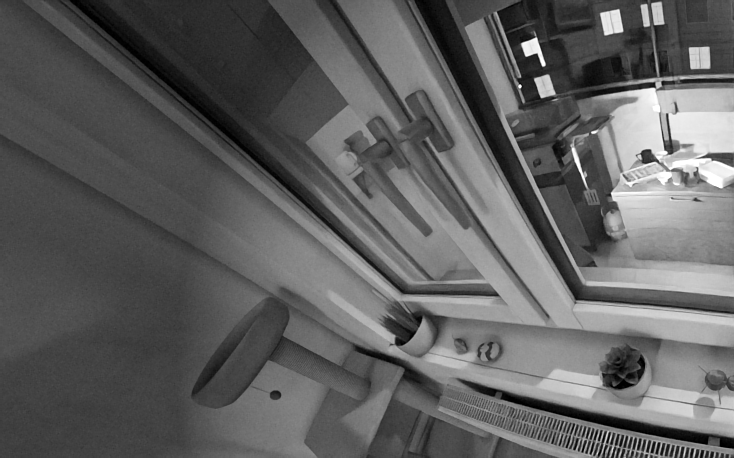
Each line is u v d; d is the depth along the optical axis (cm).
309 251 36.8
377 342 70.7
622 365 46.1
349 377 67.2
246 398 46.8
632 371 46.2
